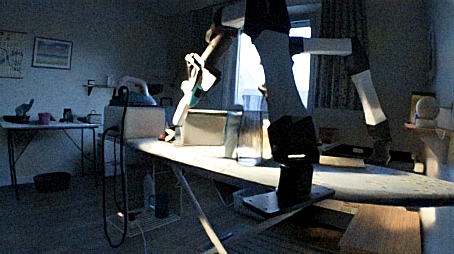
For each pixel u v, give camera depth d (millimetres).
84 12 2911
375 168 733
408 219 1298
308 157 470
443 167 939
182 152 854
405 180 591
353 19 2210
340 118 2481
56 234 1607
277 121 459
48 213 1904
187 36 3823
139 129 1156
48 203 2100
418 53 1981
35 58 2478
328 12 2366
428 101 903
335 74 2348
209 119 988
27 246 1354
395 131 2146
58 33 2680
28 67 2438
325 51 833
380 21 2181
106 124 1209
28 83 2461
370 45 2262
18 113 2123
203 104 3632
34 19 2401
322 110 2597
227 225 2156
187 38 3823
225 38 762
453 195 457
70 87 2908
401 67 2090
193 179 3467
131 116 1115
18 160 2417
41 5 2435
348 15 2262
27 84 2453
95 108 3226
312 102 2739
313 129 459
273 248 1786
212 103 3527
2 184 2243
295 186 426
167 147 926
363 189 525
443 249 644
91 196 2465
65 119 2490
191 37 3557
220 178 3452
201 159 777
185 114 800
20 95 2396
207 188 3131
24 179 2469
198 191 2997
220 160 770
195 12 3486
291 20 2830
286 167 436
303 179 425
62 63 2765
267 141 921
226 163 736
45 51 2566
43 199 2163
